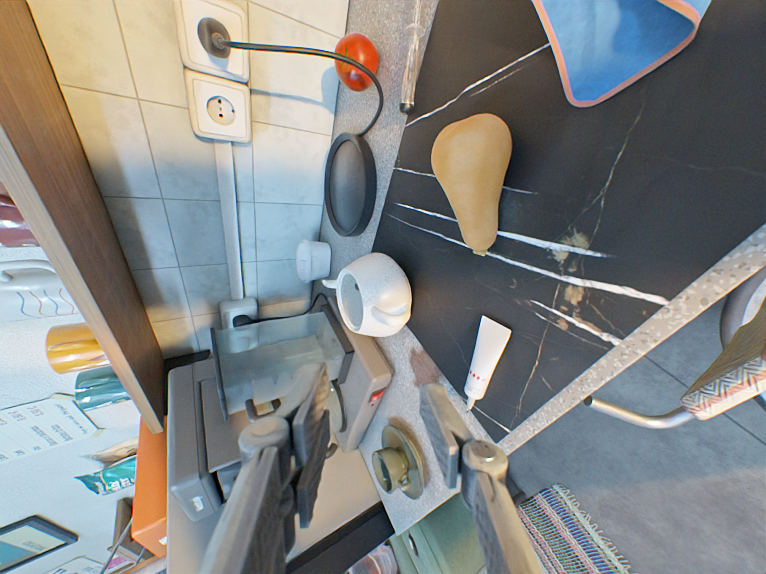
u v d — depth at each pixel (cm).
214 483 42.9
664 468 87.0
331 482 60.9
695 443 80.3
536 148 22.6
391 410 50.1
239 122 43.1
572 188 20.9
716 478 77.7
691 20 14.3
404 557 156.3
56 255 30.3
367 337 50.7
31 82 28.5
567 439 111.4
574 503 112.1
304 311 83.9
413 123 34.5
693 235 16.0
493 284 27.9
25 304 36.8
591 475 105.6
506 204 25.5
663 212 16.9
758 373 20.3
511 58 23.3
